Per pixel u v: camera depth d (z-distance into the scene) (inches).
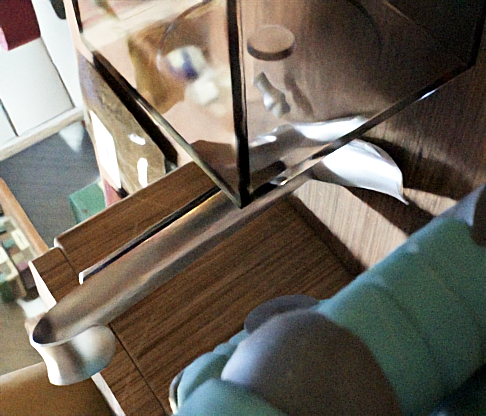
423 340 3.33
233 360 3.36
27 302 74.52
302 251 11.95
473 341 3.45
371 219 10.56
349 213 11.01
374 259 11.01
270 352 3.21
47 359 7.88
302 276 11.68
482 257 3.56
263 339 3.28
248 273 11.66
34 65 61.05
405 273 3.46
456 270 3.51
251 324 5.10
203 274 11.60
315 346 3.17
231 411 3.01
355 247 11.33
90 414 11.60
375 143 9.62
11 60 60.26
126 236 11.91
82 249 11.72
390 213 10.07
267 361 3.18
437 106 8.27
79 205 73.79
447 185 8.76
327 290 11.57
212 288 11.47
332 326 3.29
